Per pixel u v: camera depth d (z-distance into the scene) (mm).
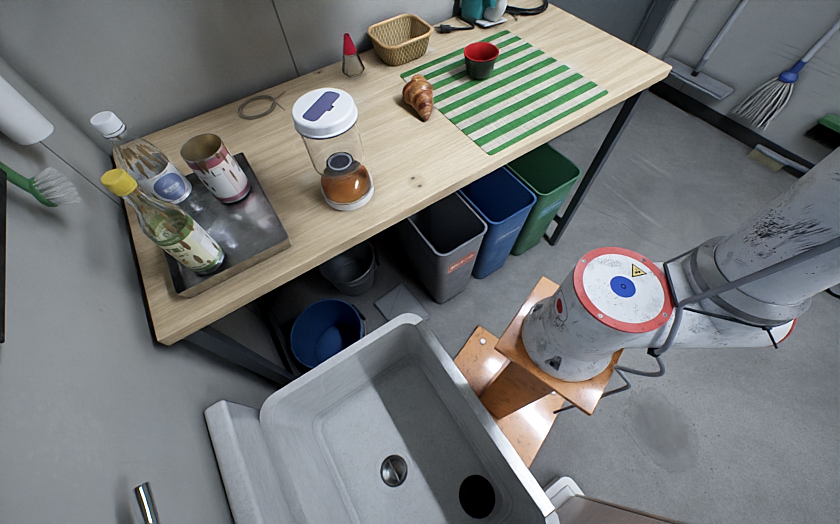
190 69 777
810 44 1490
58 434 338
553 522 583
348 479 881
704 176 1757
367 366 877
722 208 1649
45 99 673
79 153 684
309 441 852
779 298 352
